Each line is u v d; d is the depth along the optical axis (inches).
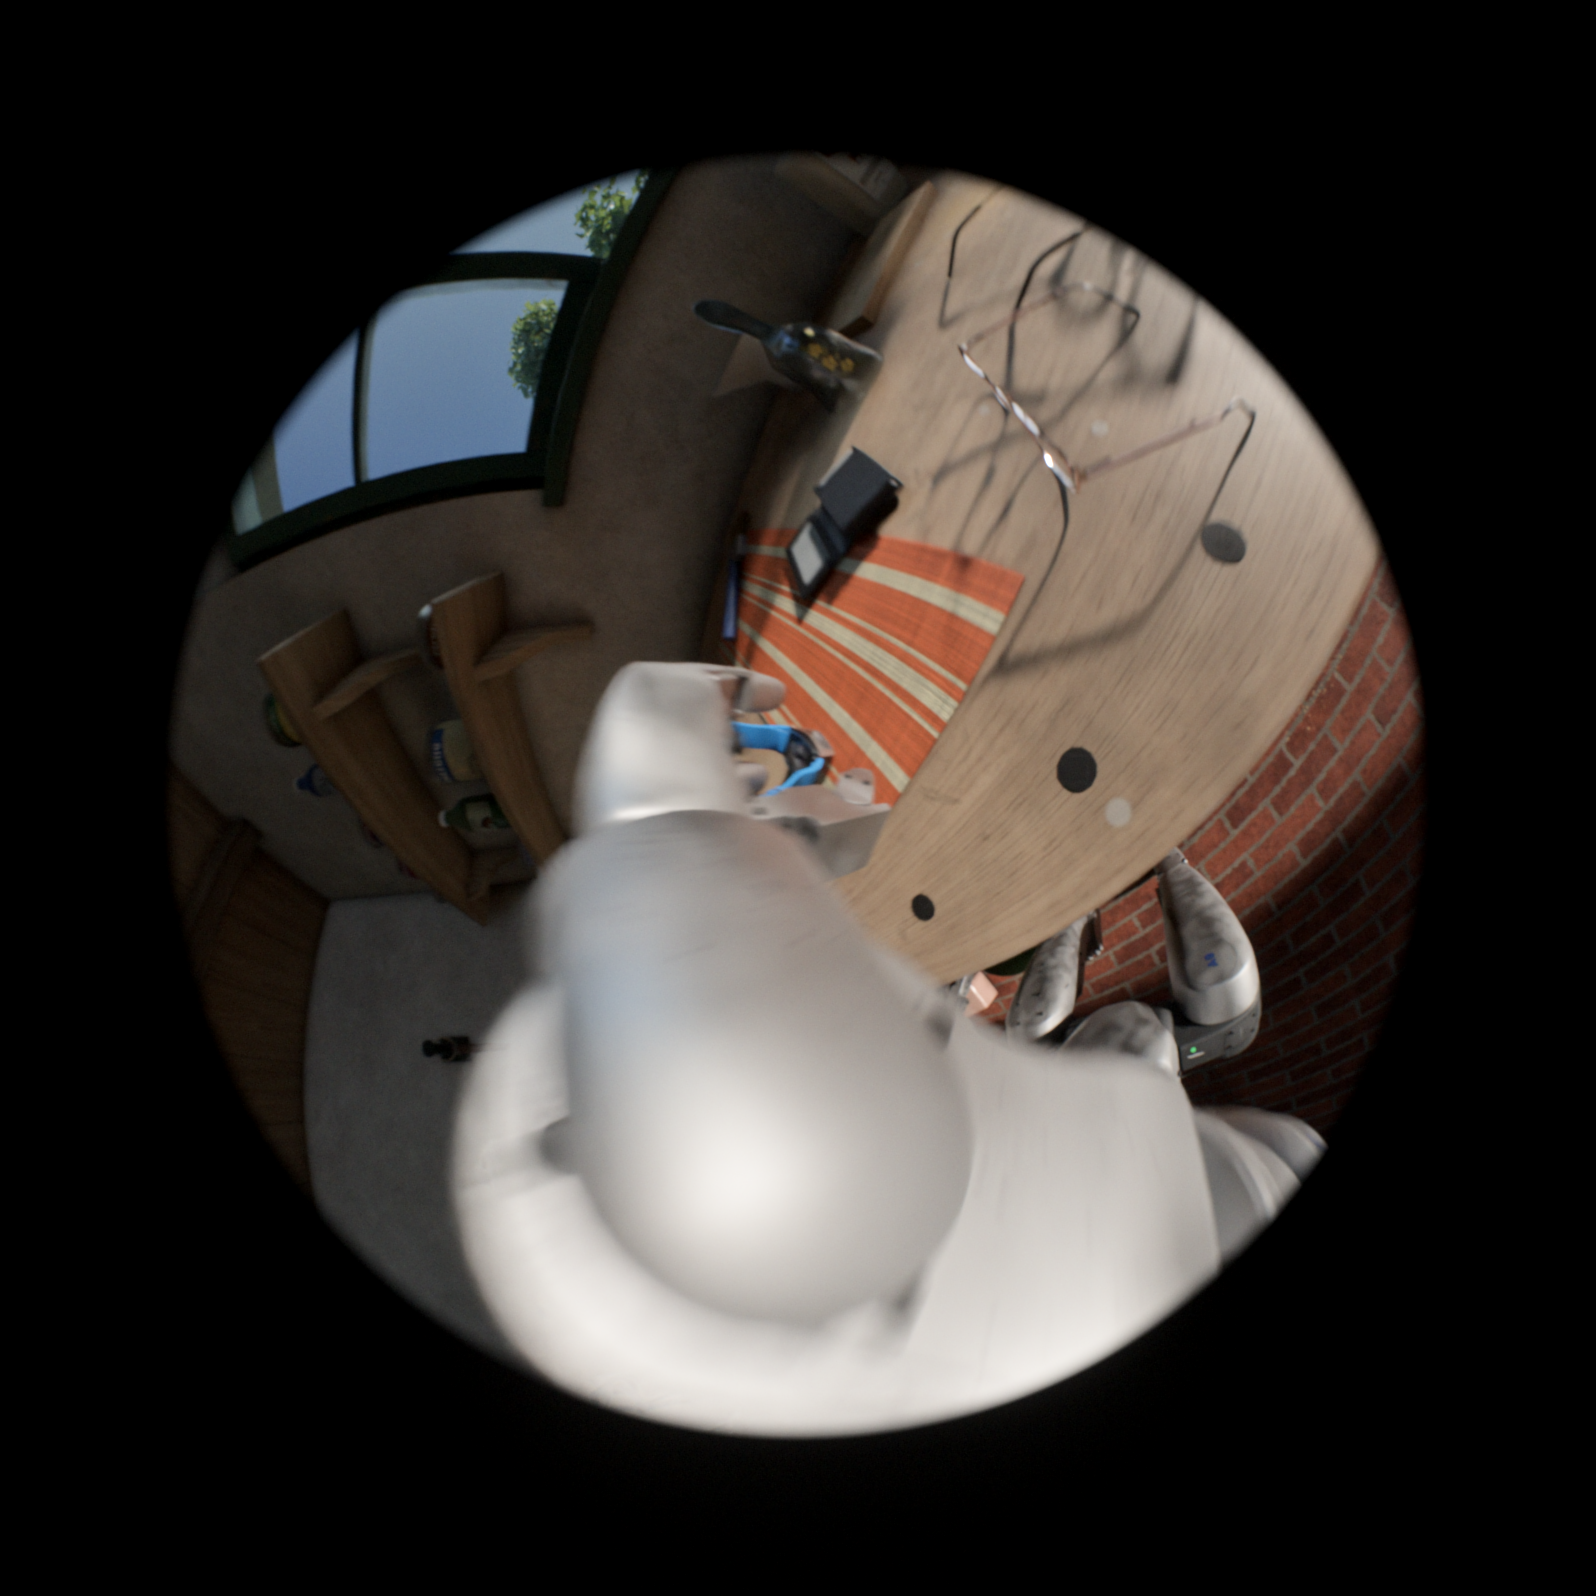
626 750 2.00
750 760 14.28
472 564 7.24
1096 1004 18.52
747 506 12.03
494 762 11.84
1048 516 2.43
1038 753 3.93
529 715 17.07
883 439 4.35
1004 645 4.08
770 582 10.69
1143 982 13.83
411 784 11.14
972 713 4.97
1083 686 3.01
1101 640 2.54
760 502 10.73
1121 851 2.69
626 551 12.93
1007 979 31.09
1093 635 2.63
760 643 12.00
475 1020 14.26
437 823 14.72
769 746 9.83
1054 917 3.70
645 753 2.04
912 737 6.27
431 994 12.20
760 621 11.80
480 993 16.72
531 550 9.28
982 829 5.07
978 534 3.71
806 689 9.53
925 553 4.82
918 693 5.94
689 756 2.20
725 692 4.99
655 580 15.51
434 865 13.34
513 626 11.91
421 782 12.57
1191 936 3.80
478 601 7.44
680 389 5.64
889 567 5.76
